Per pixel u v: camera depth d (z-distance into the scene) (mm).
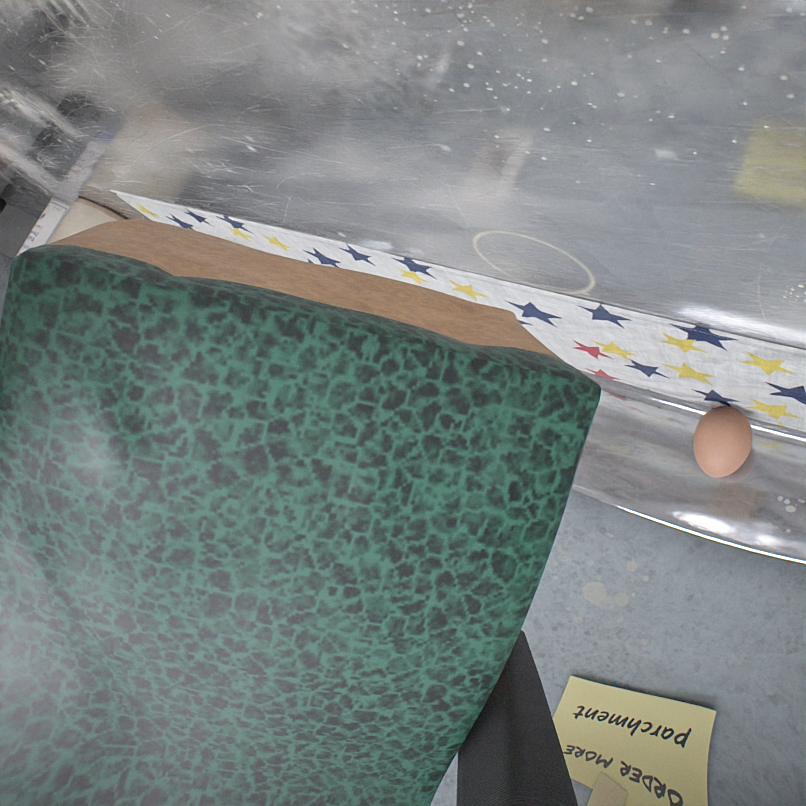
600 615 565
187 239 109
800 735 445
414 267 537
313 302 88
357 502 86
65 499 80
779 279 315
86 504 80
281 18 293
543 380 89
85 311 77
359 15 268
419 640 90
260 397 82
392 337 85
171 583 83
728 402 512
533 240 394
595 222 342
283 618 86
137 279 78
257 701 88
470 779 91
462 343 91
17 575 79
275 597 86
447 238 451
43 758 83
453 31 252
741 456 489
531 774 85
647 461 575
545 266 423
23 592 80
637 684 516
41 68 488
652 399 595
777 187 253
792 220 268
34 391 77
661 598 551
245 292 84
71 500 80
